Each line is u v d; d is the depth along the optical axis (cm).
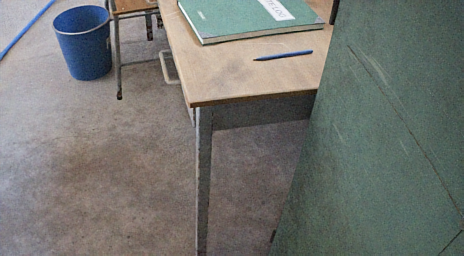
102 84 195.8
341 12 59.2
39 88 196.0
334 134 70.1
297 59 84.0
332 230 76.8
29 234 145.6
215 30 87.5
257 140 171.2
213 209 150.9
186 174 161.0
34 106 187.9
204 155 93.8
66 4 248.7
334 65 65.6
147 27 210.6
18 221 149.1
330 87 68.7
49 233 145.8
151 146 170.3
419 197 48.1
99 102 187.8
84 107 186.0
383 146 55.0
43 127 179.0
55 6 247.9
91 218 149.5
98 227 147.1
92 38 177.3
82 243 143.2
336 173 71.8
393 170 53.4
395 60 48.4
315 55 85.0
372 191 60.0
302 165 88.2
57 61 209.3
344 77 62.7
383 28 49.0
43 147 171.6
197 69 82.0
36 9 247.2
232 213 149.7
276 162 163.8
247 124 91.8
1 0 260.2
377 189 58.4
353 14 55.9
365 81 56.6
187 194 155.2
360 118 60.2
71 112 184.3
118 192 156.4
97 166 164.4
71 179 160.7
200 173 98.8
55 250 141.6
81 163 165.6
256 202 152.3
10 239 144.3
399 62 47.6
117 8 155.9
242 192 155.2
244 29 87.7
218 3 95.2
